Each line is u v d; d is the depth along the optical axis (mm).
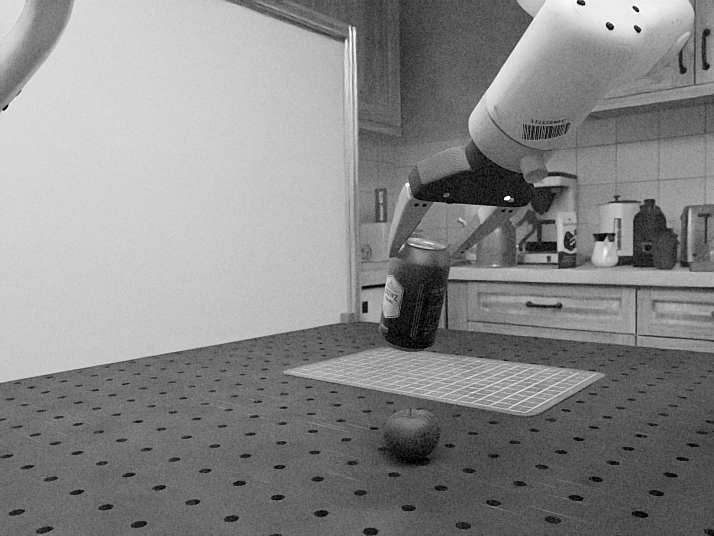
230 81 1356
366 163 2812
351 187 1648
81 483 571
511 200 569
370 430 715
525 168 478
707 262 1688
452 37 2752
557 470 583
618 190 2313
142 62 1189
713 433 683
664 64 473
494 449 644
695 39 1835
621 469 582
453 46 2750
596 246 1936
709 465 589
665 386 898
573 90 425
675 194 2189
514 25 2560
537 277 1909
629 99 1962
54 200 1062
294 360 1144
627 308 1764
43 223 1048
